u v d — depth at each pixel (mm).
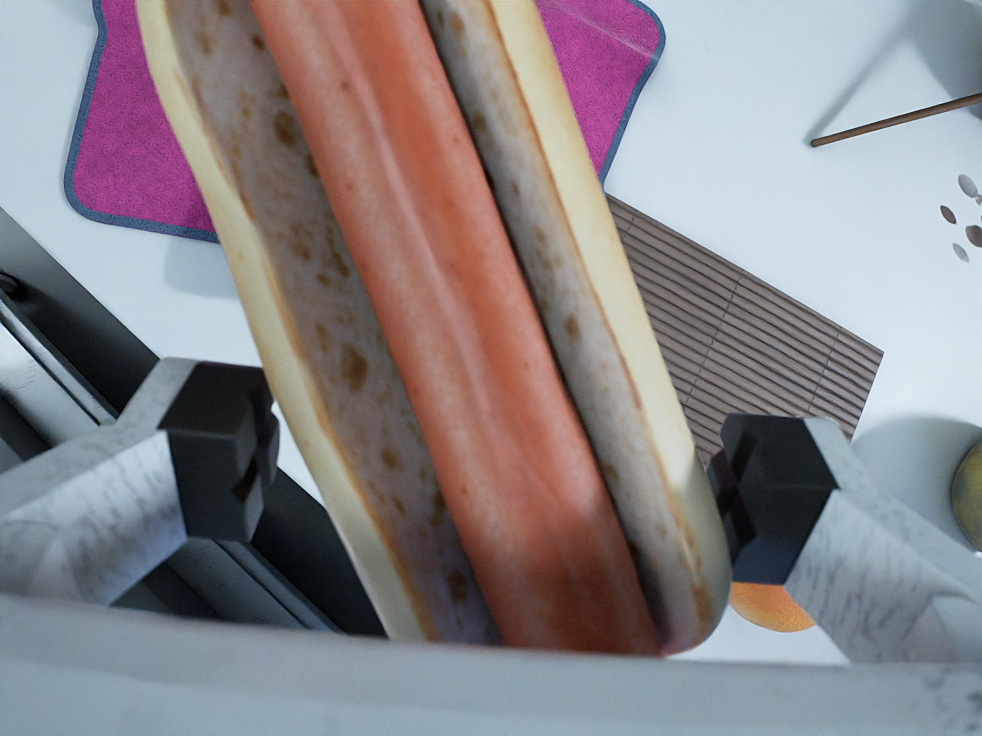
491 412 80
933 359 379
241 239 85
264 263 85
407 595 85
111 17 312
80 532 74
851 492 84
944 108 353
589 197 86
